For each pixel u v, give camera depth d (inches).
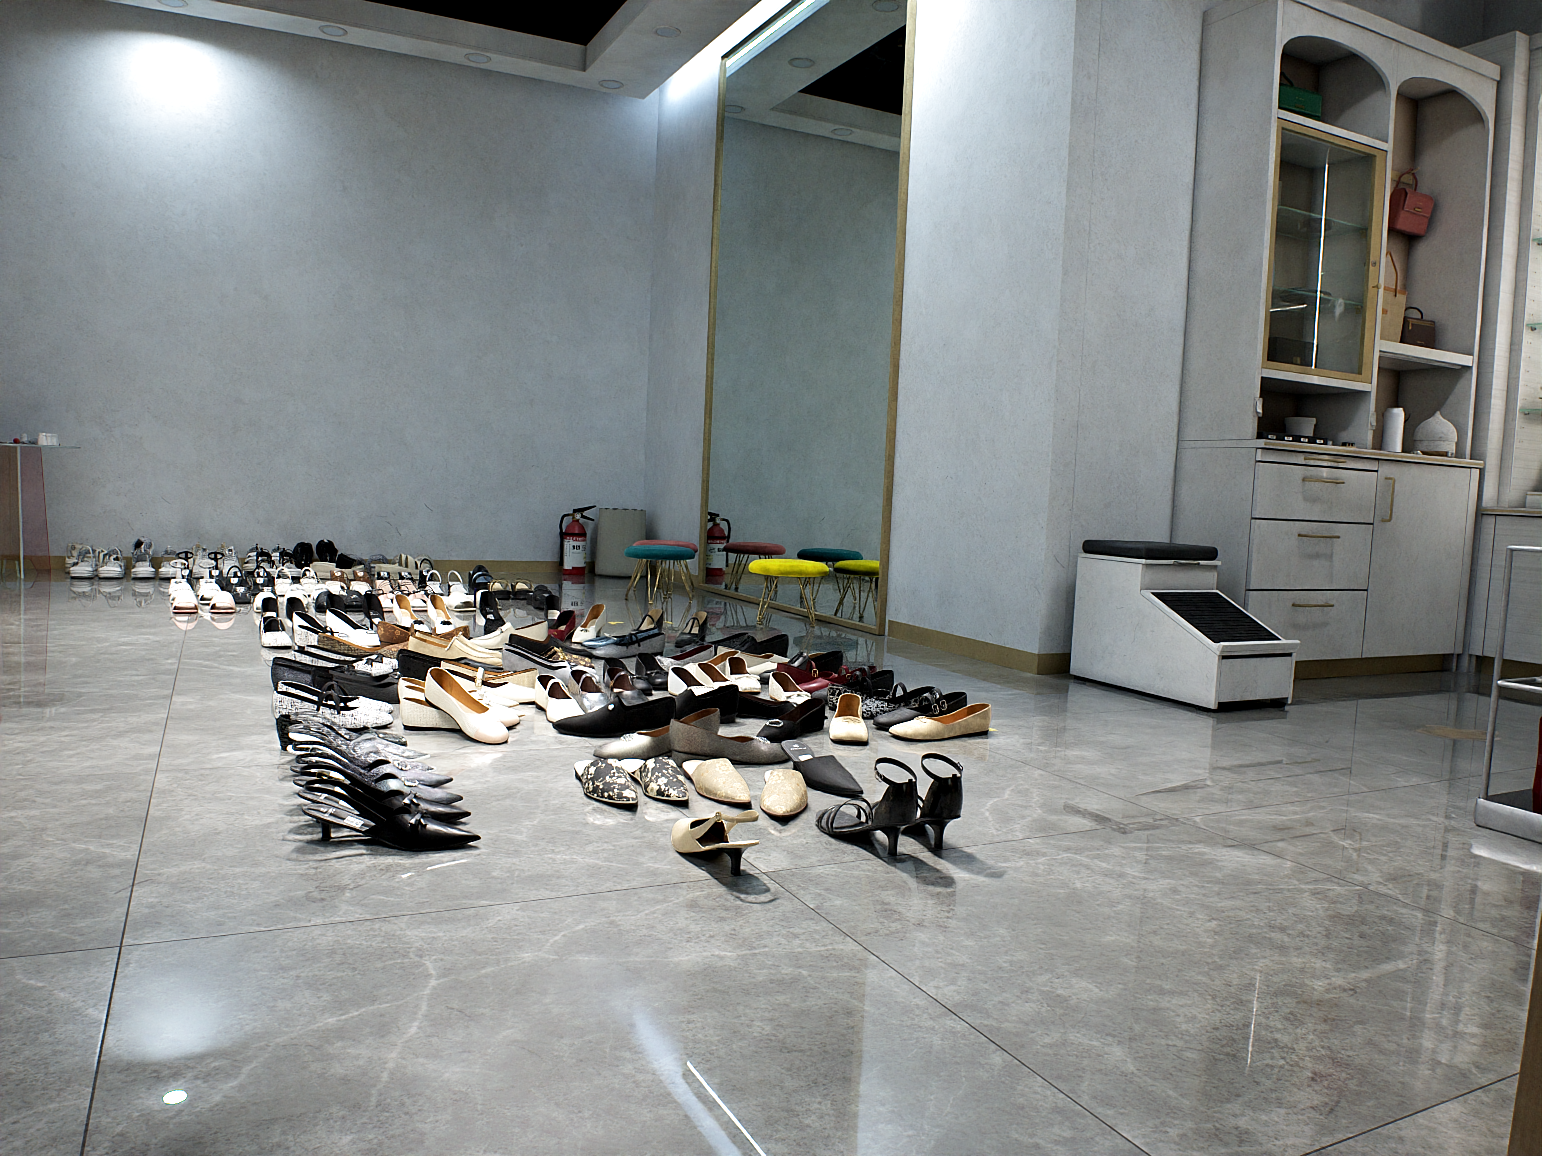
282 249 223.81
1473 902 61.27
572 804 73.51
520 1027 43.06
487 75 238.20
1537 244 150.99
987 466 146.30
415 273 235.88
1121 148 135.53
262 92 219.06
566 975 47.90
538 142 244.55
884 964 50.58
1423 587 149.47
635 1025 43.73
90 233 208.30
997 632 144.41
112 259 210.43
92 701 96.79
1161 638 122.79
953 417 153.04
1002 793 81.13
